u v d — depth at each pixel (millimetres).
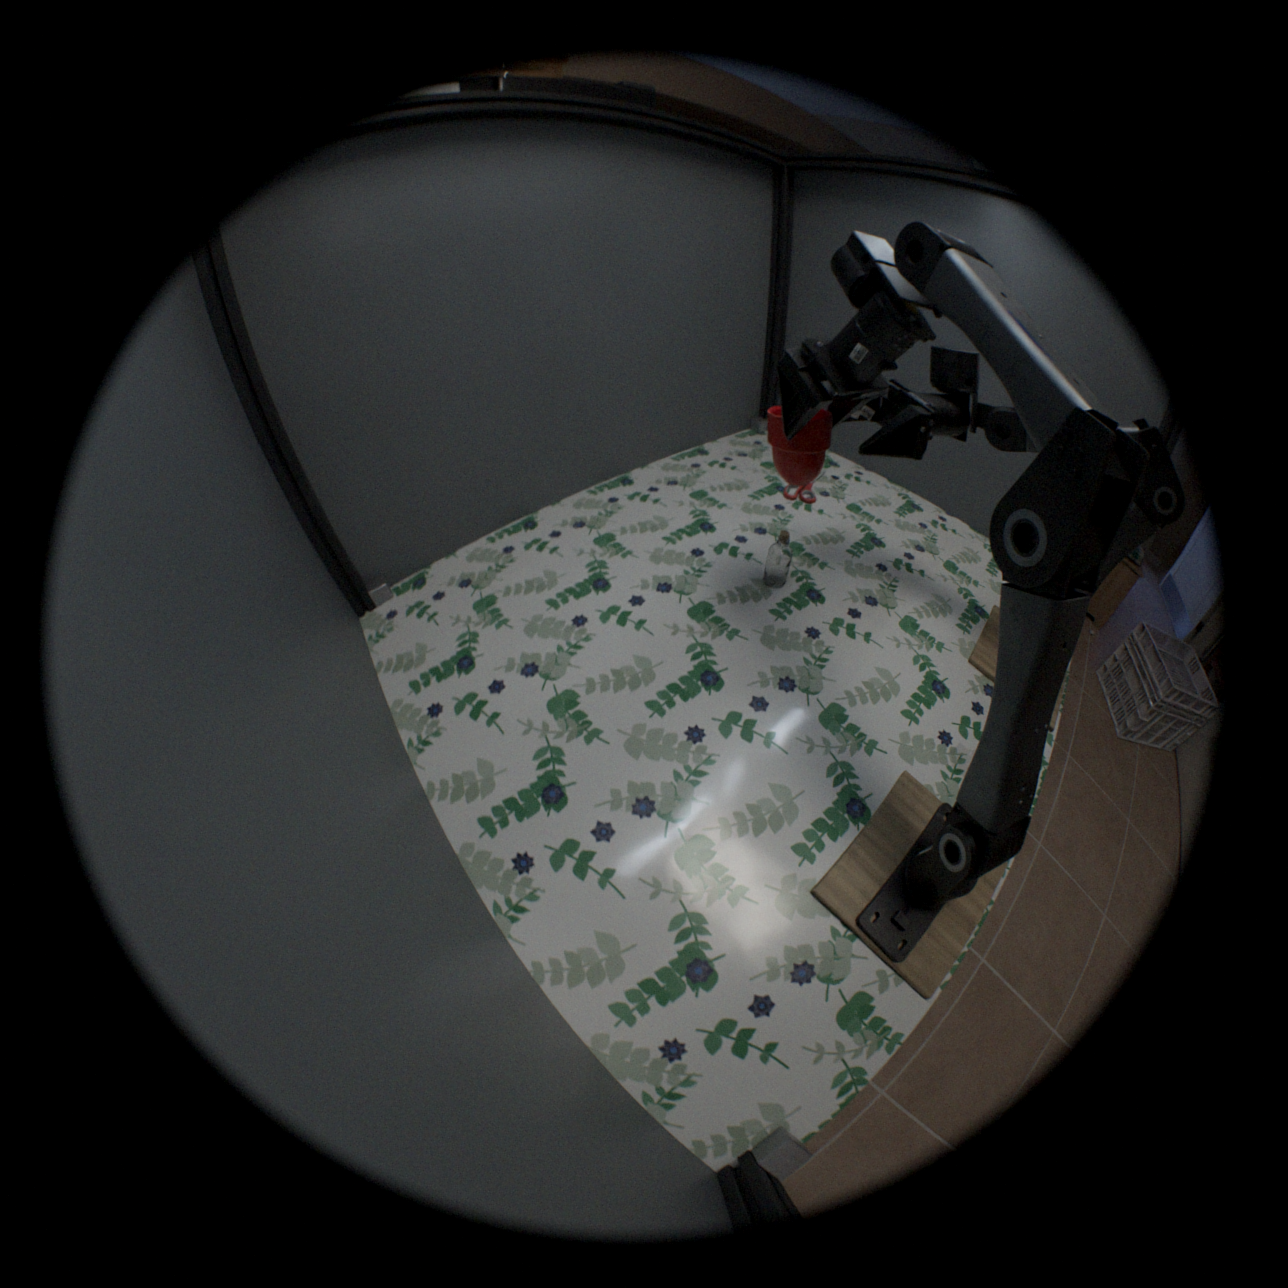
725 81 688
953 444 721
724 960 331
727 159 482
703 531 770
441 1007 159
